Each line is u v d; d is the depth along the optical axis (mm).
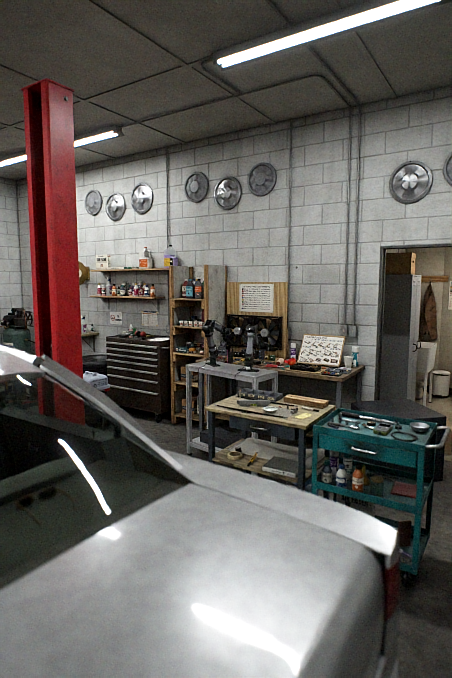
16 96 3977
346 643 870
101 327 6473
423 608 2288
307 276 4646
